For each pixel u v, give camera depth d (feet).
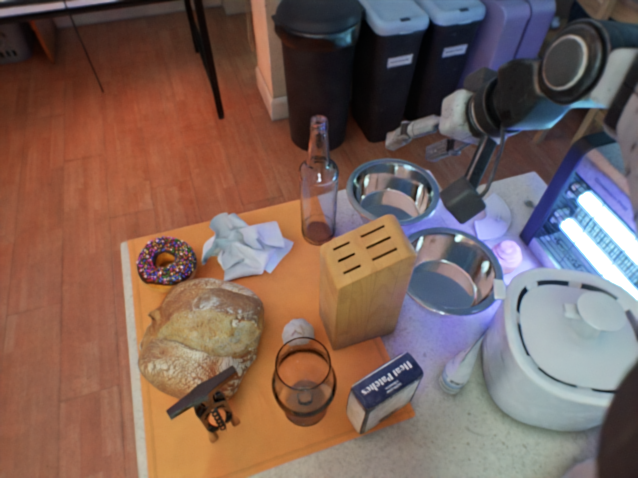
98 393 5.189
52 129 8.073
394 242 1.888
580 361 1.853
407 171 2.829
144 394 2.206
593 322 1.756
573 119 8.378
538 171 7.516
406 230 2.698
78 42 9.892
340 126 7.468
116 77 9.090
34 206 6.942
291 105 7.205
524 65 0.993
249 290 2.356
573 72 0.851
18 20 6.073
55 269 6.233
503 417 2.156
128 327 2.435
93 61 9.437
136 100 8.625
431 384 2.251
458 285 2.494
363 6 6.377
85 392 5.195
